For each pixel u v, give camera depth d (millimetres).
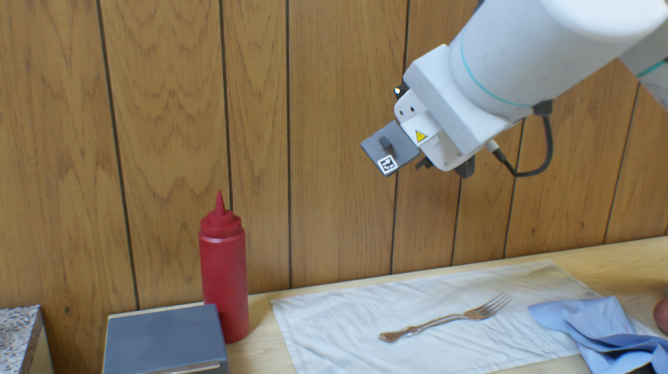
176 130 703
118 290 760
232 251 657
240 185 754
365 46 733
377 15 722
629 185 954
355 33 723
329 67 729
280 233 798
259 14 680
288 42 706
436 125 537
